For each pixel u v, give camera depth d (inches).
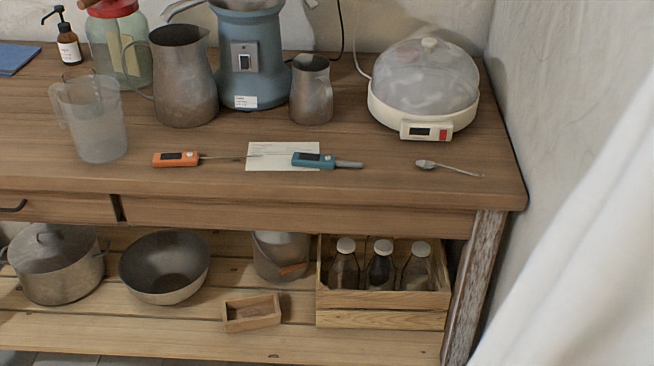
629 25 30.26
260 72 52.32
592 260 24.36
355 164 46.83
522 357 28.84
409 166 47.62
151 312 67.19
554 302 26.61
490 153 49.20
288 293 69.67
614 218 23.17
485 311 57.68
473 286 53.08
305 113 51.29
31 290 66.10
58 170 46.55
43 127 51.29
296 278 71.20
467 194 45.08
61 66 60.05
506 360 30.44
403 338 64.89
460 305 54.77
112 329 65.27
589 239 24.51
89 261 67.21
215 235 77.19
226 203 48.86
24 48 62.14
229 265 73.05
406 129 49.24
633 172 22.27
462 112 49.67
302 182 45.81
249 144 49.66
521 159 47.88
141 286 69.00
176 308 67.69
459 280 54.13
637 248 23.12
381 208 48.39
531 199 44.85
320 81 49.98
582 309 25.46
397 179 46.27
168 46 51.43
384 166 47.58
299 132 51.25
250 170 46.87
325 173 46.74
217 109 52.93
